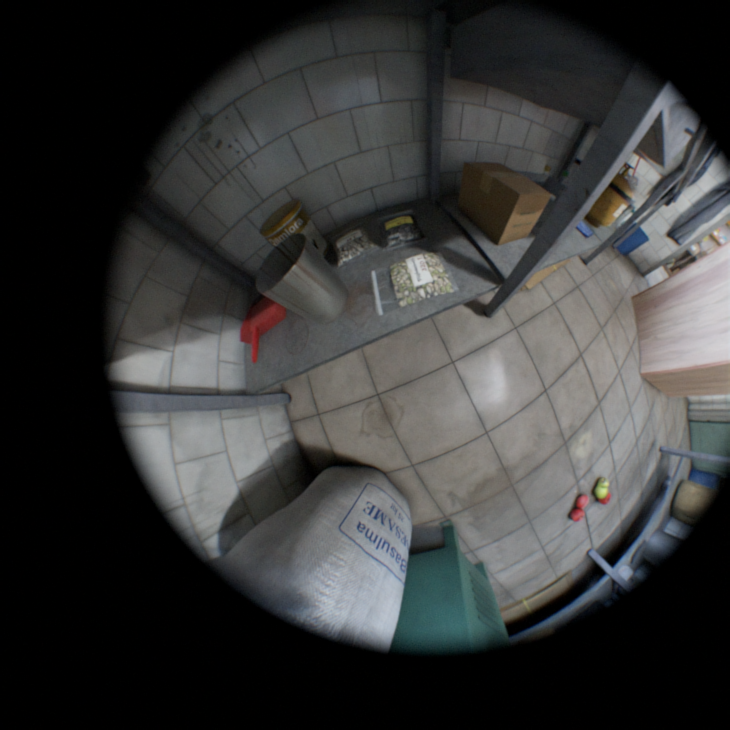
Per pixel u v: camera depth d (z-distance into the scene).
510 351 0.541
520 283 0.336
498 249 0.455
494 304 0.490
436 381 0.506
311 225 0.346
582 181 0.101
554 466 0.360
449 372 0.517
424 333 0.563
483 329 0.570
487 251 0.449
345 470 0.321
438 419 0.460
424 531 0.275
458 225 0.512
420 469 0.391
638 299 0.592
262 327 0.323
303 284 0.223
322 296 0.282
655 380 0.372
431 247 0.449
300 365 0.321
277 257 0.230
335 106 0.141
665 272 0.986
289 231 0.280
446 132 0.327
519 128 0.322
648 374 0.393
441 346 0.548
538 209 0.350
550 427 0.428
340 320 0.367
